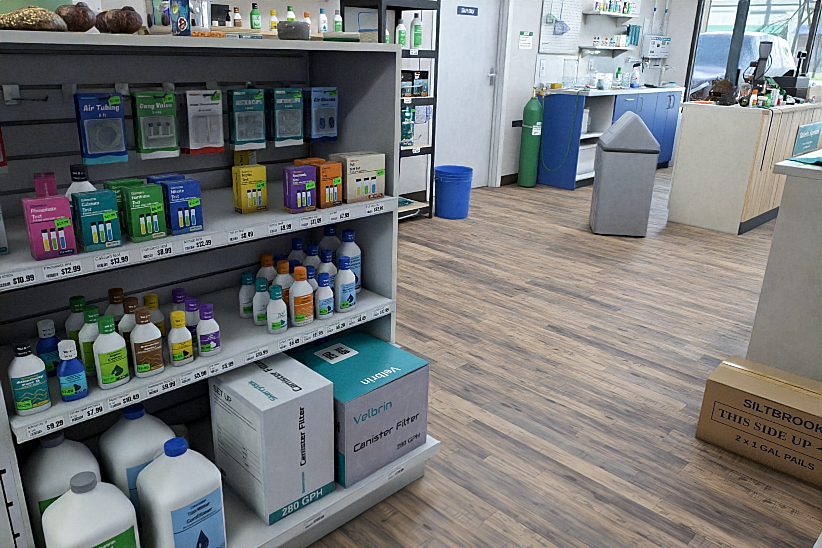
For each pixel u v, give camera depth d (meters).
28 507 1.362
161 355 1.419
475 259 4.004
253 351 1.554
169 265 1.782
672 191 5.003
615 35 6.786
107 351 1.328
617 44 6.793
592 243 4.415
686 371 2.665
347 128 1.875
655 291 3.556
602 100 6.268
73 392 1.301
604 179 4.480
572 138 5.974
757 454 2.076
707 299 3.462
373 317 1.823
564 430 2.223
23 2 1.518
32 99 1.314
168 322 1.684
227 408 1.584
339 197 1.659
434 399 2.394
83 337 1.370
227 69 1.756
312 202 1.597
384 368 1.777
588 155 6.292
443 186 4.857
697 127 4.766
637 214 4.523
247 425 1.522
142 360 1.390
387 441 1.771
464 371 2.609
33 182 1.490
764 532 1.774
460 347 2.817
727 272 3.906
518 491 1.908
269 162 1.935
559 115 6.018
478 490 1.907
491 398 2.413
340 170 1.639
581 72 6.656
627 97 6.320
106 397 1.318
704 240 4.570
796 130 5.049
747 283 3.726
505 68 5.763
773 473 2.027
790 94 5.326
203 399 1.974
